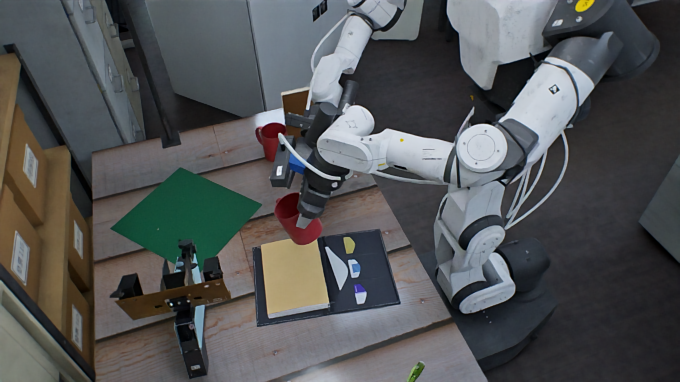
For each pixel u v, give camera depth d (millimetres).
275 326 1206
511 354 1777
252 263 1332
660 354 1864
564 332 1932
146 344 1182
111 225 1434
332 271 1302
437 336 1178
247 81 2658
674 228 2072
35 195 1674
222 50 2597
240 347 1171
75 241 1951
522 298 1822
